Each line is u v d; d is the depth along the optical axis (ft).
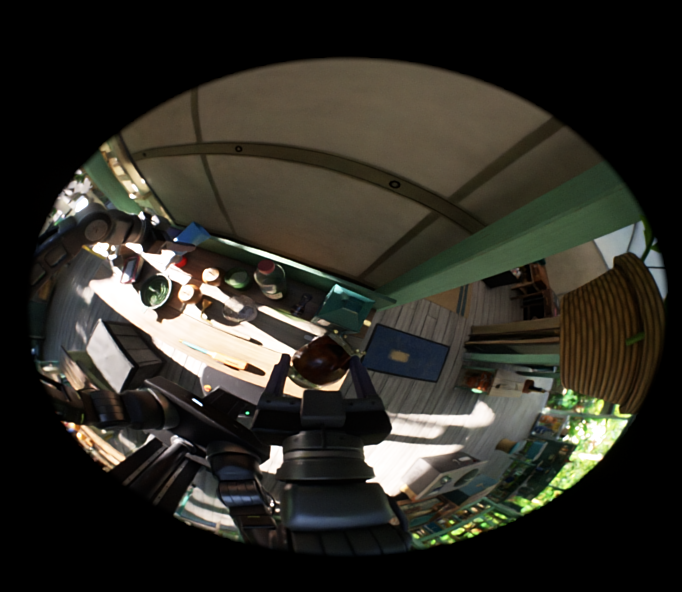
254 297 1.780
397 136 0.614
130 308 1.275
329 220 1.828
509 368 6.458
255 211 1.905
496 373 4.163
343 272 3.152
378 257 2.342
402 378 4.932
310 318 1.886
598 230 0.245
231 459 0.770
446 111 0.284
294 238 2.424
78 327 1.940
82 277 2.243
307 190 1.411
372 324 5.077
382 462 3.975
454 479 2.761
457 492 3.127
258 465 0.876
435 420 4.851
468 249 1.027
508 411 6.006
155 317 1.387
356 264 2.728
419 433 4.604
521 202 0.746
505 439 5.426
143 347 2.853
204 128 0.464
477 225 1.190
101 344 1.703
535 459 3.927
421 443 4.494
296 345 1.782
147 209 3.696
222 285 1.708
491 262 0.927
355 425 0.376
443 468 3.269
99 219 0.205
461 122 0.332
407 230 1.644
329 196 1.439
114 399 0.439
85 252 2.289
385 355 4.934
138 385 2.317
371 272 2.835
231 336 1.623
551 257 6.431
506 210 0.897
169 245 0.783
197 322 1.545
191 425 0.930
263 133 0.674
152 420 0.634
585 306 0.229
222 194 1.597
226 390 2.983
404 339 5.203
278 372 0.626
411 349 5.190
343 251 2.429
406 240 1.800
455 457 4.106
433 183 0.953
